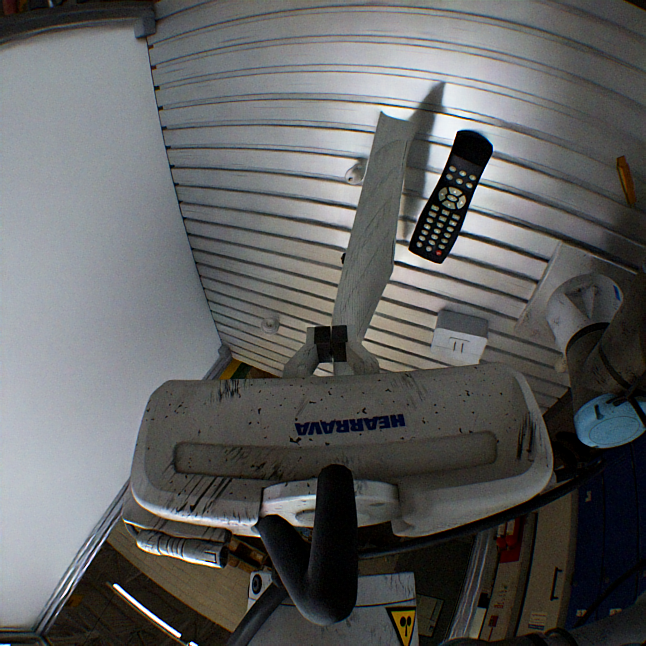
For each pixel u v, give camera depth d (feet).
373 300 1.116
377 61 0.912
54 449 1.323
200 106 1.309
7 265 0.921
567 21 0.507
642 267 0.570
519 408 0.381
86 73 0.907
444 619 9.247
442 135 1.021
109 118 1.149
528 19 0.573
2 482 0.965
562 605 3.405
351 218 1.462
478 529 0.198
